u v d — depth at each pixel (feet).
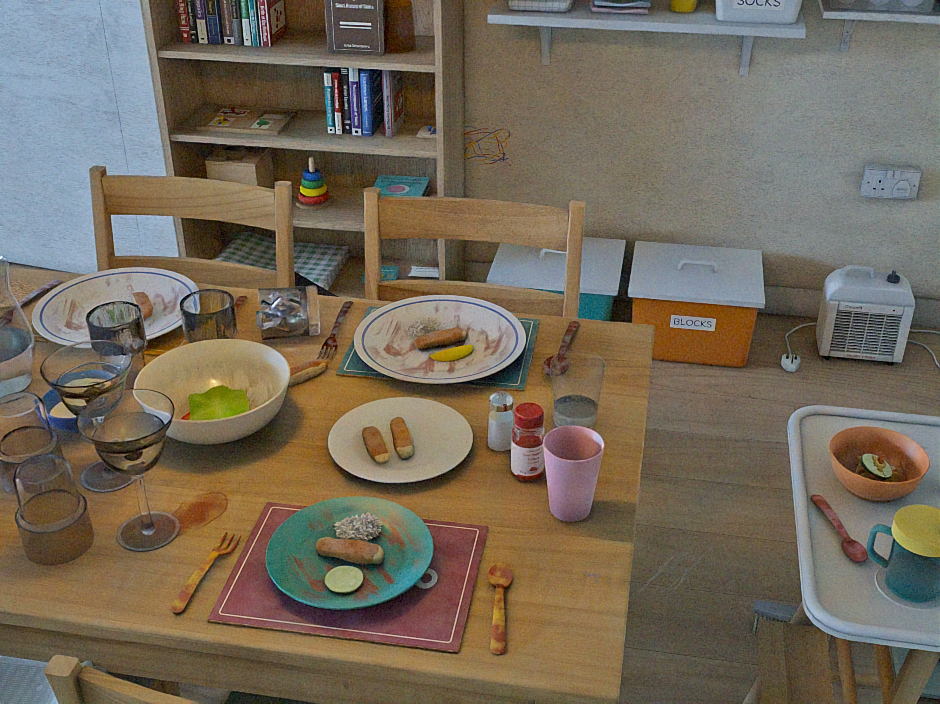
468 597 4.302
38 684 5.186
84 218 11.505
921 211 10.398
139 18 10.122
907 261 10.672
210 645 4.157
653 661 7.306
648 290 10.060
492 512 4.755
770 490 8.805
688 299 9.973
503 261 10.557
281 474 4.983
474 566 4.449
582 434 4.692
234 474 4.984
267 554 4.408
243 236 11.615
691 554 8.178
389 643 4.110
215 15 9.951
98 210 6.949
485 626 4.193
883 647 4.999
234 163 10.593
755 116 10.234
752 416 9.667
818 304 11.028
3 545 4.589
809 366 10.347
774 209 10.654
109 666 4.556
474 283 6.768
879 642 4.253
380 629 4.162
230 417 4.909
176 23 10.275
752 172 10.509
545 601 4.304
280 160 11.247
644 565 8.081
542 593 4.341
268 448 5.148
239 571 4.430
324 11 10.376
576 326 6.042
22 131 11.202
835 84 9.955
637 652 7.372
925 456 4.945
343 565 4.421
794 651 5.978
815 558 4.631
